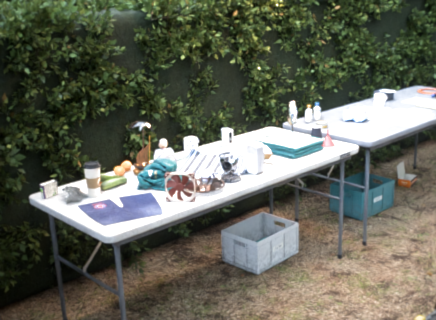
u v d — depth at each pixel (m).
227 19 4.248
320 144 3.744
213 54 4.180
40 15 3.306
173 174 2.983
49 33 3.288
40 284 3.649
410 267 3.885
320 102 5.118
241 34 4.277
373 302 3.500
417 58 6.030
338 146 3.821
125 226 2.757
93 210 2.941
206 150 3.817
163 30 3.824
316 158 3.606
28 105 3.381
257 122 4.650
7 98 3.290
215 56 4.180
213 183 3.207
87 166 3.063
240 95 4.475
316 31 4.801
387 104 4.871
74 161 3.511
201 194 3.109
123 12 3.766
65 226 3.602
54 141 3.534
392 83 5.687
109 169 3.830
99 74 3.625
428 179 5.404
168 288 3.717
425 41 5.938
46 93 3.427
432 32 5.920
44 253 3.628
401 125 4.238
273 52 4.622
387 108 4.729
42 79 3.293
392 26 5.628
